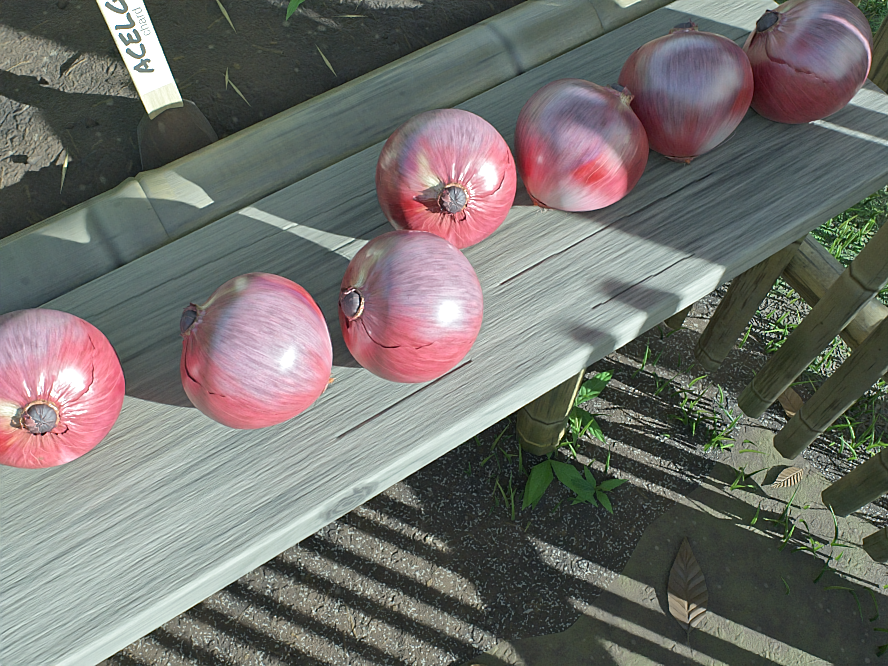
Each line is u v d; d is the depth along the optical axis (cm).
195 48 61.9
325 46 62.8
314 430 42.9
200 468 42.0
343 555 111.4
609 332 45.7
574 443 117.5
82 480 41.7
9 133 58.1
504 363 44.7
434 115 43.6
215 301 38.7
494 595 108.7
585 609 107.8
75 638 38.0
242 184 52.0
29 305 48.5
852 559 110.5
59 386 37.3
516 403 45.3
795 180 50.7
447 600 108.5
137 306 46.6
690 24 48.2
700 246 48.4
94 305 46.7
